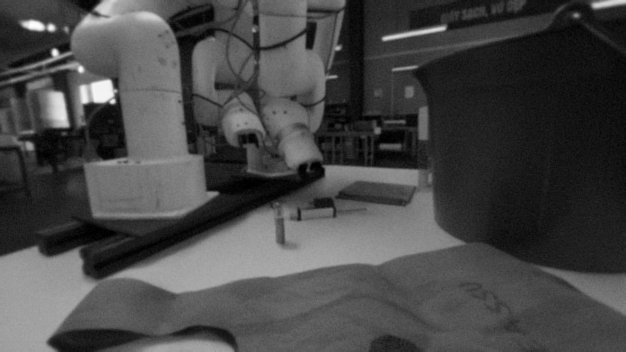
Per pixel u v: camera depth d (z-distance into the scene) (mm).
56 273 294
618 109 223
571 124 238
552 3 5623
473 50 266
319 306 213
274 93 478
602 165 236
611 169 235
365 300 210
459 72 291
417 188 585
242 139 487
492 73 264
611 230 248
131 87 352
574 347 175
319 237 366
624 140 228
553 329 186
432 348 177
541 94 244
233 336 196
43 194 3951
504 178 279
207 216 401
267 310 215
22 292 261
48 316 225
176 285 264
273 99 631
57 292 259
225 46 524
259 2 414
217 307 220
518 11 5894
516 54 243
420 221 413
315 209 432
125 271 294
